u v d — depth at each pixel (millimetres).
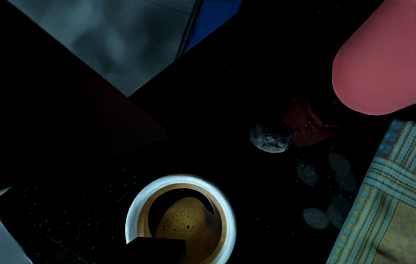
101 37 402
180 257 68
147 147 319
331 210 313
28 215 315
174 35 401
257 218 313
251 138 309
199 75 325
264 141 299
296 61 325
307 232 312
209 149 319
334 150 318
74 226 314
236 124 320
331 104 321
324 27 327
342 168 316
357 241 294
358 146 318
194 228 270
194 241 269
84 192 316
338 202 314
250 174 316
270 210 314
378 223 297
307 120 320
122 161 318
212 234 269
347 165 316
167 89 324
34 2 406
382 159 303
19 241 313
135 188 316
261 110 321
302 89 323
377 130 319
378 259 296
